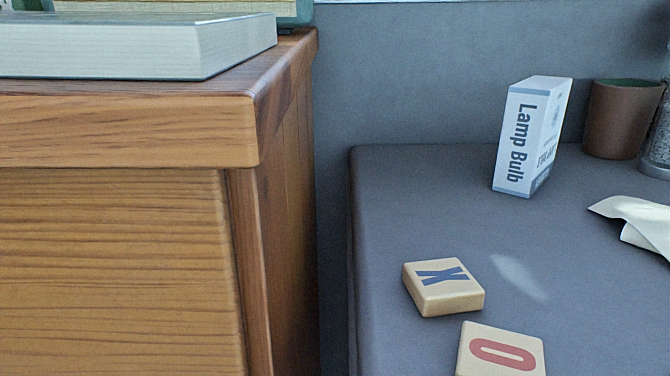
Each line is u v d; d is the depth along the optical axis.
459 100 0.558
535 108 0.379
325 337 0.733
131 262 0.196
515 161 0.405
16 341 0.217
